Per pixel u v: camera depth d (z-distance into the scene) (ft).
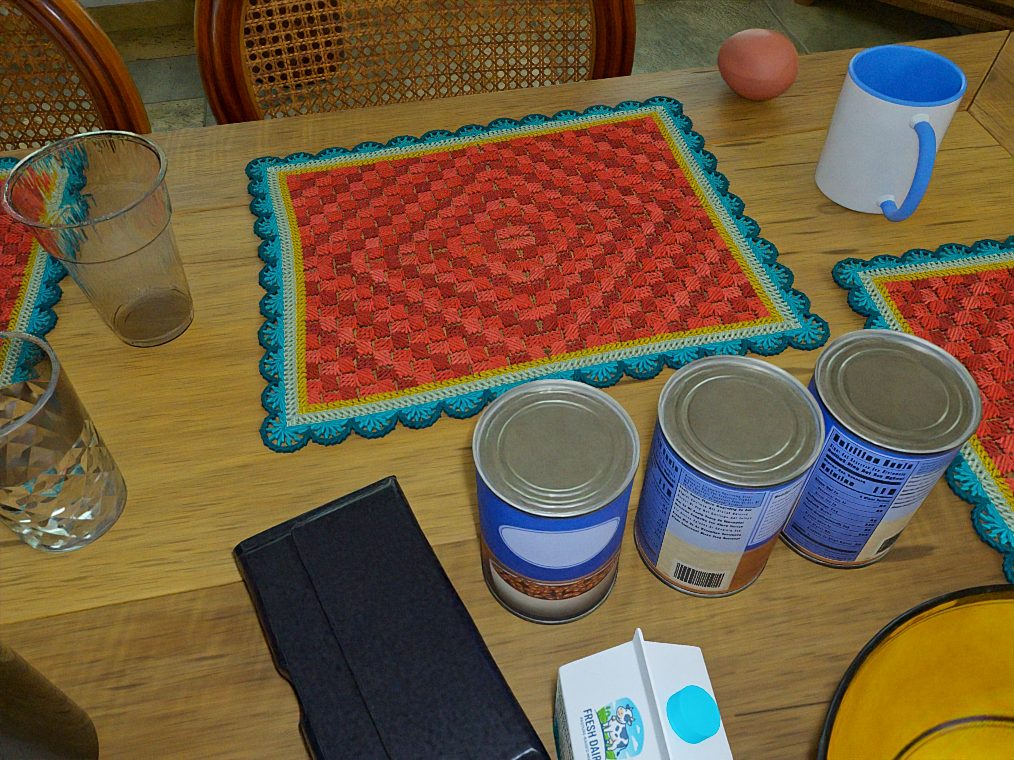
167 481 1.634
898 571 1.486
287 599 1.364
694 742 1.011
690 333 1.863
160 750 1.308
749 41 2.339
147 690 1.369
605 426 1.254
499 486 1.189
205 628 1.436
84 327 1.908
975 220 2.105
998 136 2.335
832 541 1.433
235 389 1.782
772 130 2.368
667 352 1.811
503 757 1.193
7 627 1.443
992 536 1.516
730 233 2.067
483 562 1.459
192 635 1.429
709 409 1.273
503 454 1.224
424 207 2.171
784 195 2.181
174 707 1.351
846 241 2.061
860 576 1.481
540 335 1.857
